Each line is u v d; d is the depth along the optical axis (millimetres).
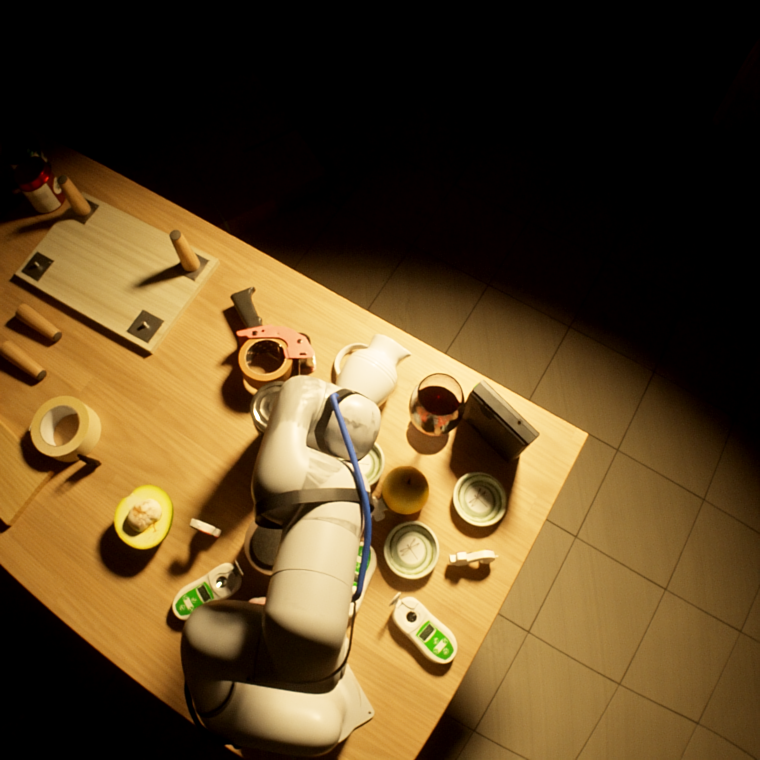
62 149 1379
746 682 1670
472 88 2565
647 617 1773
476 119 2498
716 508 1890
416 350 1175
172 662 971
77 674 1724
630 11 2806
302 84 2583
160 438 1114
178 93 2578
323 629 505
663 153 2433
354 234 2293
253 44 2686
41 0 2939
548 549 1857
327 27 2722
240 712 694
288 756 916
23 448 1090
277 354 1175
